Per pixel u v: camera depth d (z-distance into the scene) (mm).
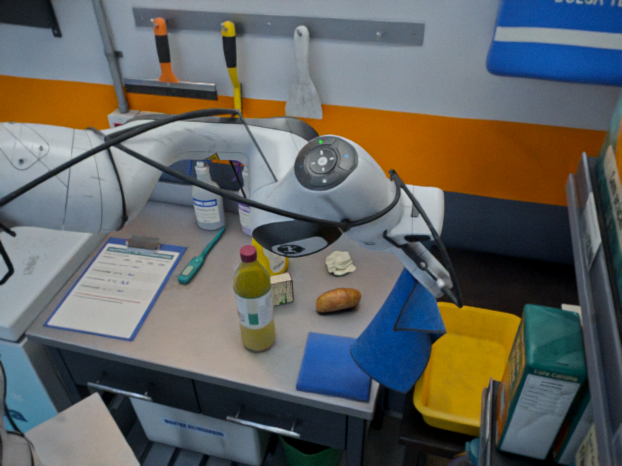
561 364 551
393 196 681
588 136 1201
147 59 1398
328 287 1367
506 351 1189
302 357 1208
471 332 1220
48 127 578
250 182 704
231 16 1260
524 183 1314
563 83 1148
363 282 1374
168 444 1764
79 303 1357
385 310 941
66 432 1141
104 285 1402
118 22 1356
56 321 1315
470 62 1176
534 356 560
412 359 968
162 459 1731
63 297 1382
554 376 553
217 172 1562
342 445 1244
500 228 1410
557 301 1298
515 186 1325
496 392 722
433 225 685
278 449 1739
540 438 619
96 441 1122
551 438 615
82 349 1269
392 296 919
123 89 1477
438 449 1041
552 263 1395
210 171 1567
